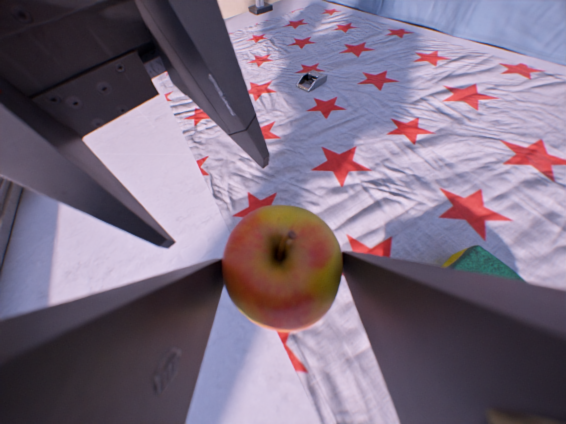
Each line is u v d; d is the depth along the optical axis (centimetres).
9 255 22.4
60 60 8.4
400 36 39.9
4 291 20.1
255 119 9.5
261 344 15.2
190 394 5.8
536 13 29.1
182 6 7.0
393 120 26.8
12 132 5.6
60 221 24.3
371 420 12.3
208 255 19.6
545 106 24.9
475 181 20.4
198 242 20.5
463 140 23.5
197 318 6.5
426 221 18.7
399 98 29.2
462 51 34.1
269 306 7.0
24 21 7.0
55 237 23.0
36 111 7.6
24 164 5.8
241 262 7.6
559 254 16.0
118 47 9.5
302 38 45.2
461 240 17.4
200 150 28.2
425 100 28.3
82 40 8.5
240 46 47.0
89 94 9.9
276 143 27.1
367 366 13.7
